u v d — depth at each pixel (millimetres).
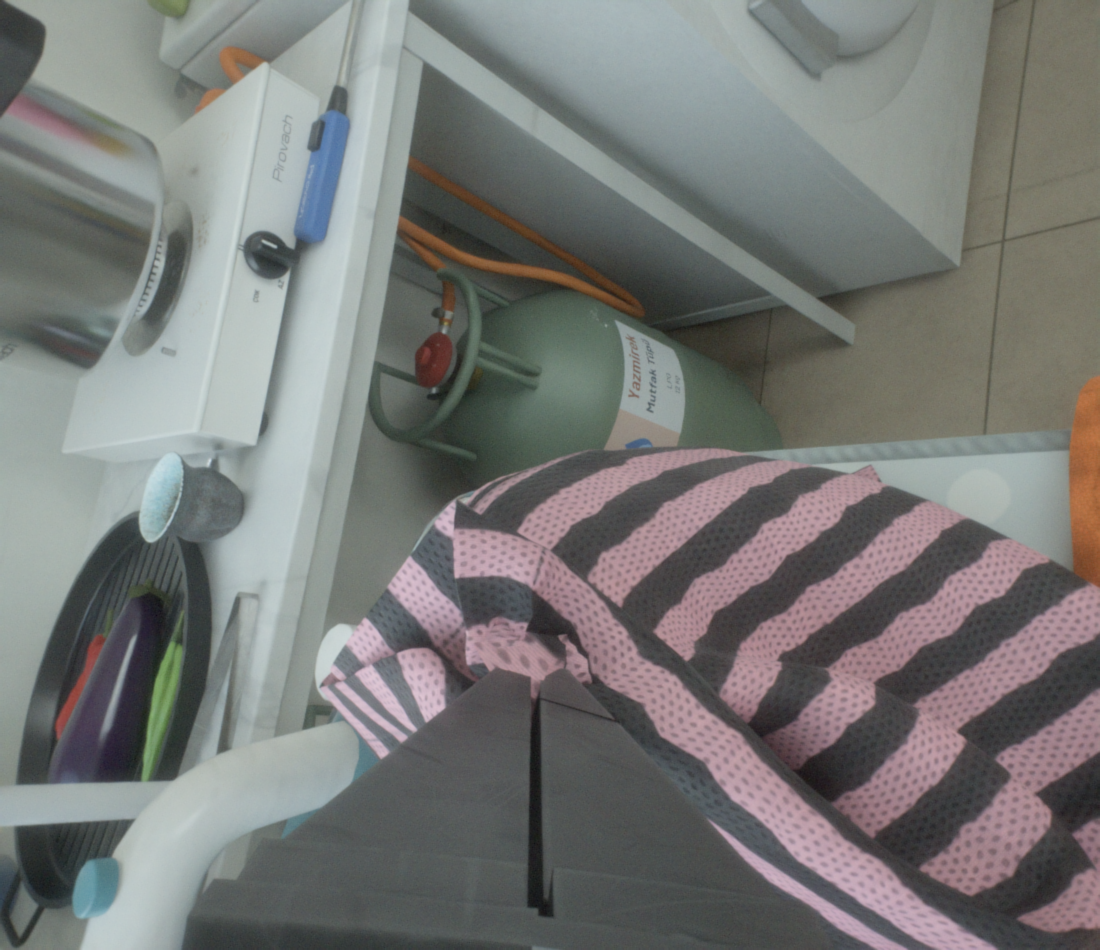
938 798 172
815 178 1046
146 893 280
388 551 1275
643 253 1284
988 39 1284
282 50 966
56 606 1001
